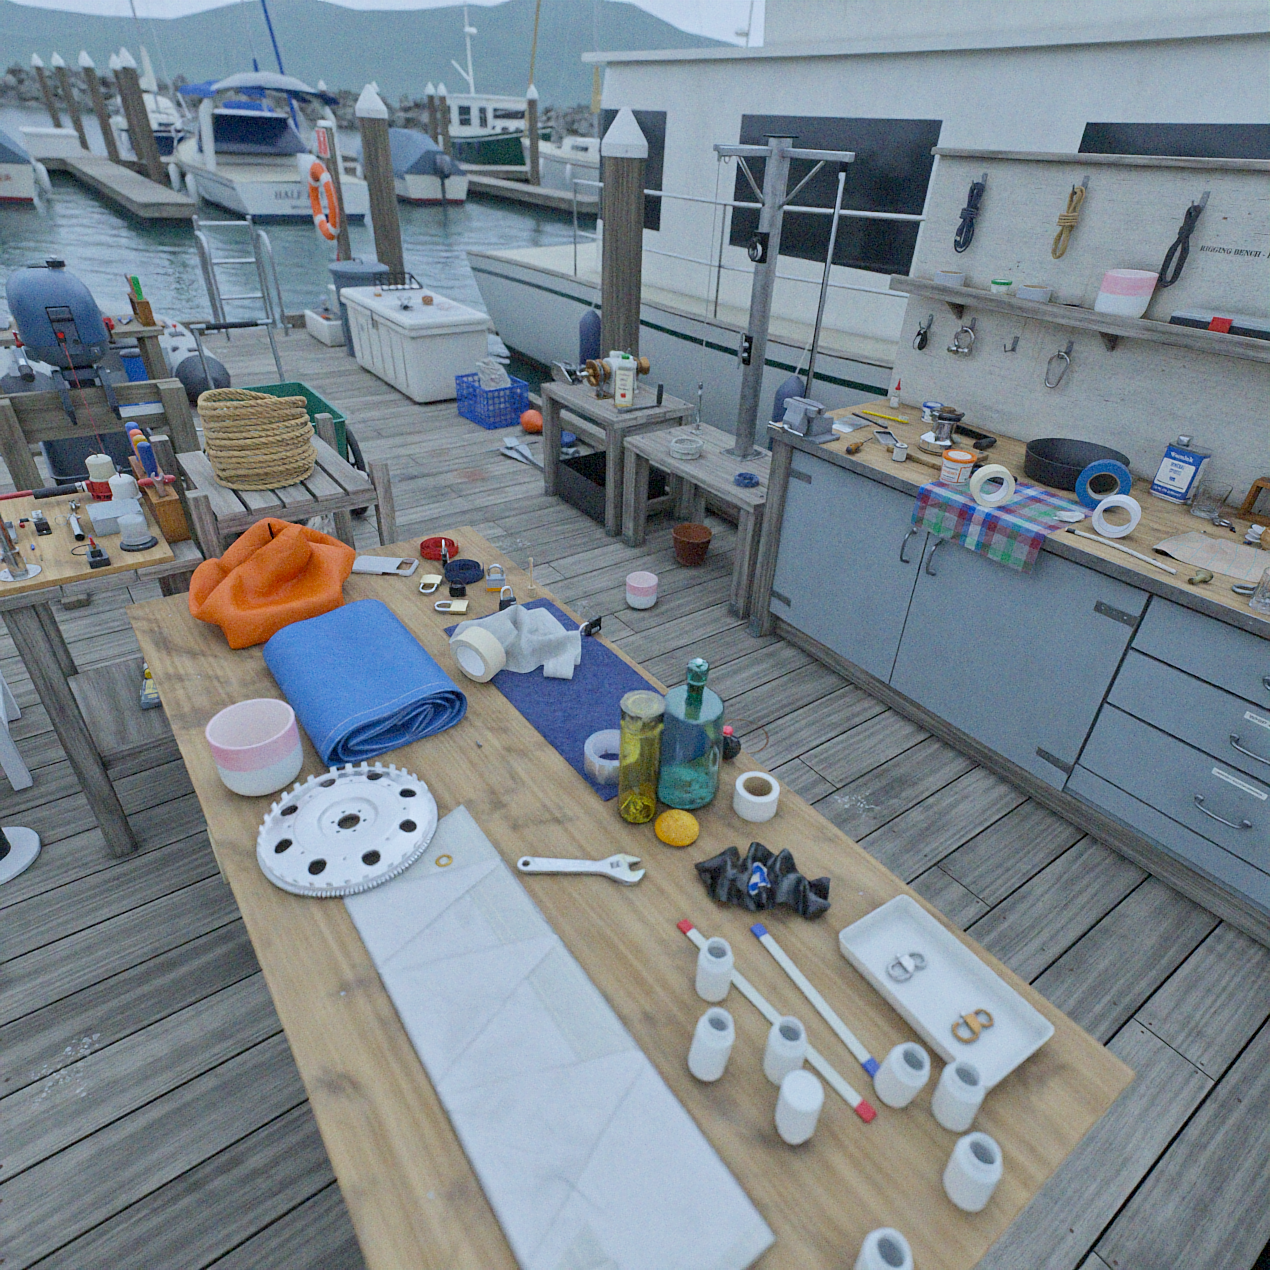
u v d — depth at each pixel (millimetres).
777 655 3291
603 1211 905
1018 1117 1023
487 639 1691
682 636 3383
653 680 1777
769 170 3066
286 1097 1759
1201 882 2282
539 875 1307
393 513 2302
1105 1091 1057
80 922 2107
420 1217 905
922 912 1240
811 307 5317
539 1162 946
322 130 7001
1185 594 1990
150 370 4324
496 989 1128
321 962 1162
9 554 1820
